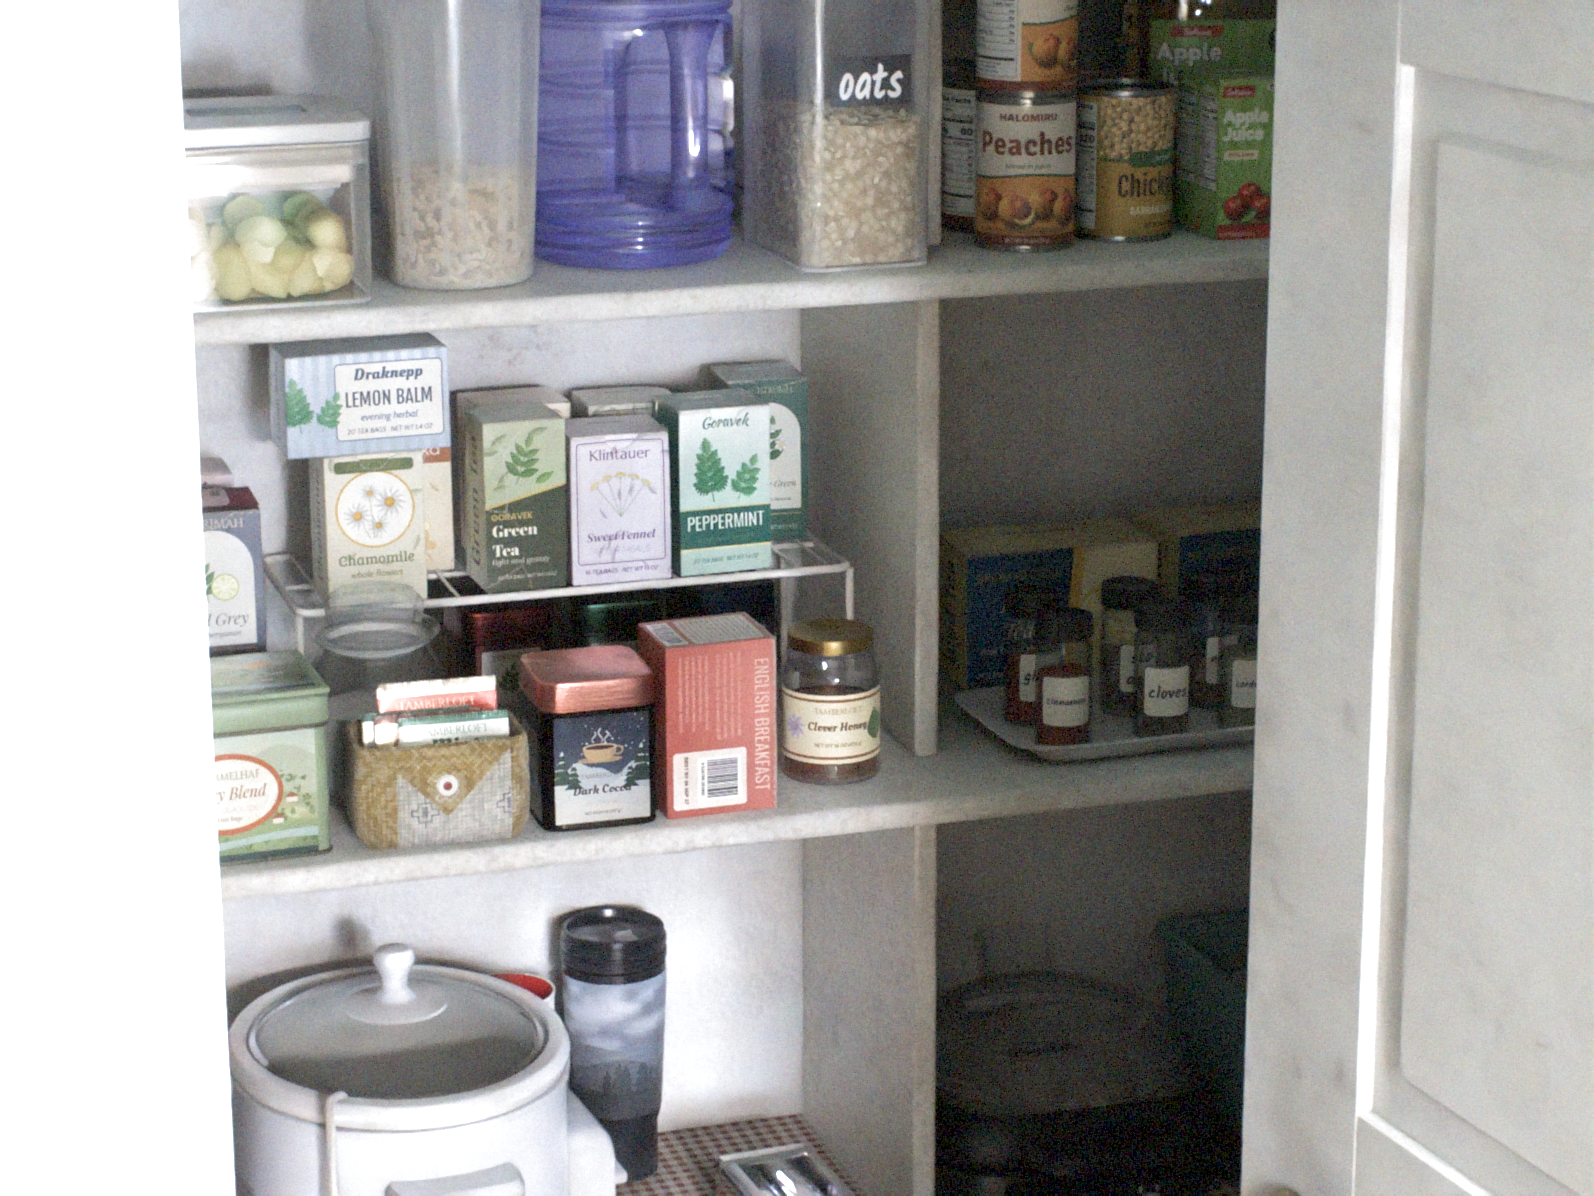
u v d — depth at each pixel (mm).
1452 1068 1799
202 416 2857
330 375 2686
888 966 2908
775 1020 3144
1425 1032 1819
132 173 760
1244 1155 2000
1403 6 1731
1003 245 2676
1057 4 2634
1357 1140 1886
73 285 746
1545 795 1699
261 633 2685
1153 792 2756
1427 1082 1822
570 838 2623
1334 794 1869
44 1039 785
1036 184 2661
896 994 2894
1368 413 1799
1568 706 1674
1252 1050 1979
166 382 773
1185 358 3106
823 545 2903
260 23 2794
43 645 763
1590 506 1641
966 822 3153
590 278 2581
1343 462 1826
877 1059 2956
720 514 2808
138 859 782
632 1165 3029
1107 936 3224
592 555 2781
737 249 2693
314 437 2694
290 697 2554
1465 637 1747
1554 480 1664
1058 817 3179
